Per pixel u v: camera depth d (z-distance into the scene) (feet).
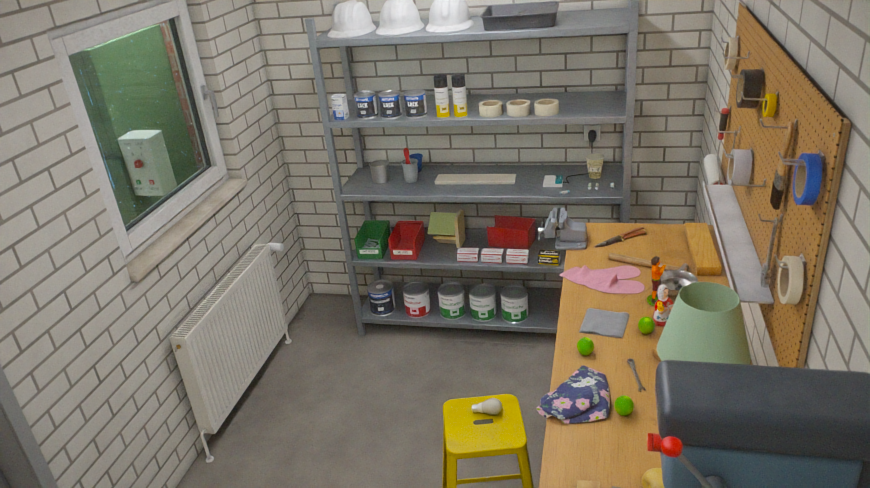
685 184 11.995
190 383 10.261
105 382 8.819
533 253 12.274
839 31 4.816
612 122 10.382
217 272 11.325
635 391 7.038
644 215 12.430
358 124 11.326
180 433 10.431
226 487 10.277
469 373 12.089
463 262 12.223
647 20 10.890
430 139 12.660
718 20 10.109
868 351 4.152
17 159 7.413
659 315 7.913
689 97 11.297
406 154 11.945
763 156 6.670
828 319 4.895
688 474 3.903
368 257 12.638
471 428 7.861
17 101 7.395
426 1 11.511
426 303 12.997
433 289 13.902
